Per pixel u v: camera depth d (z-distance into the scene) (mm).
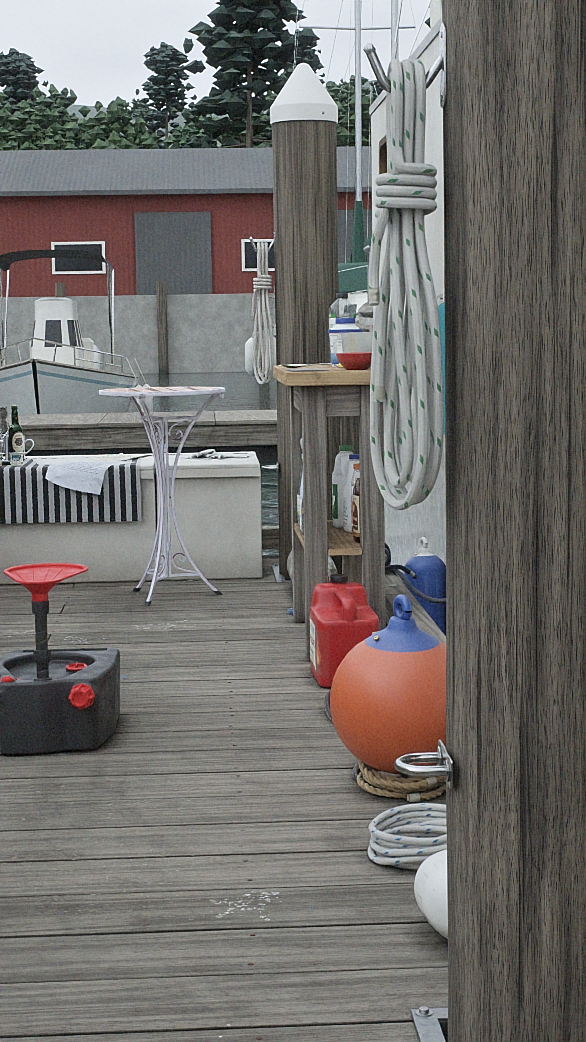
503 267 1907
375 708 3278
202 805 3359
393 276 1968
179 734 3949
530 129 1875
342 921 2694
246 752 3770
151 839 3142
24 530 6269
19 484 6221
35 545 6278
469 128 1918
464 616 1999
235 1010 2352
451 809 2059
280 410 6319
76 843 3126
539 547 1929
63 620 5514
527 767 1962
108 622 5460
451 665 2038
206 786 3500
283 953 2565
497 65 1883
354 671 3329
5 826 3240
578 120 1871
